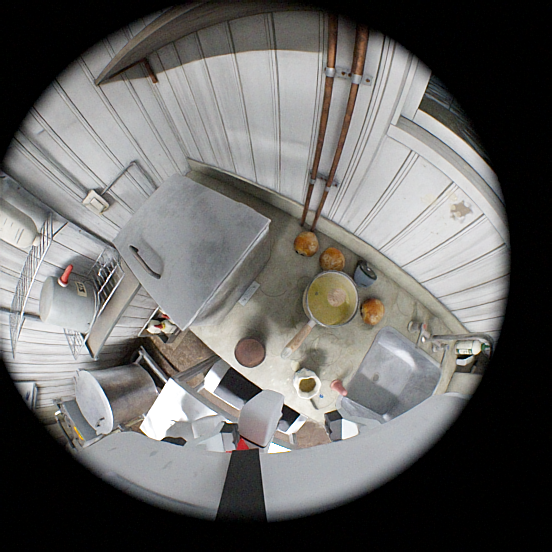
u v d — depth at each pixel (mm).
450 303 353
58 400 572
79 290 524
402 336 458
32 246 339
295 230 689
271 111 360
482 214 130
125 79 324
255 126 441
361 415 402
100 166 501
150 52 231
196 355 1381
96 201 539
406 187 279
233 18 120
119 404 627
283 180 593
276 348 540
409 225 344
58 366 605
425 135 178
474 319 257
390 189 317
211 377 1164
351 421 62
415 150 193
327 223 595
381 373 569
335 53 126
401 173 262
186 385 547
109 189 598
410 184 265
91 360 915
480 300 212
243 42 191
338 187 449
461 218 191
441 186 198
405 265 457
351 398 557
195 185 528
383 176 310
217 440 71
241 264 429
